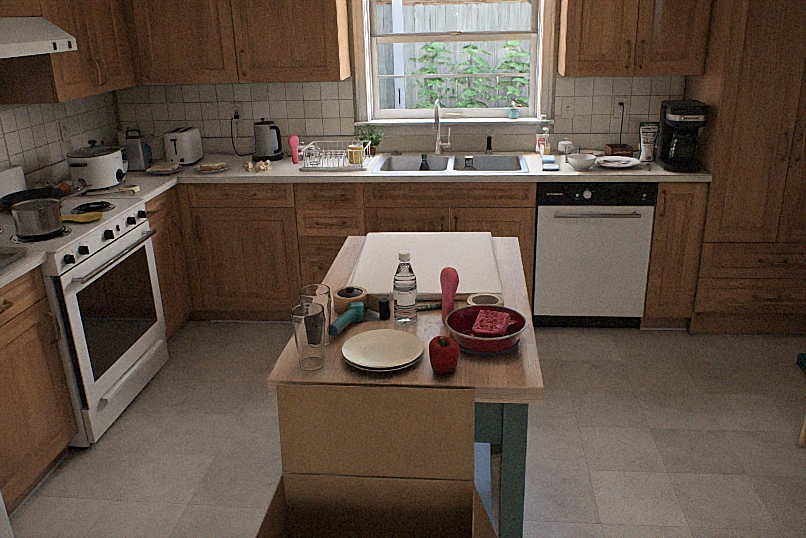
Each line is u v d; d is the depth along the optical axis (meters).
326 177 3.620
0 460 2.373
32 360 2.548
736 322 3.741
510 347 1.707
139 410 3.199
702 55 3.519
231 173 3.734
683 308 3.717
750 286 3.616
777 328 3.730
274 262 3.864
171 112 4.225
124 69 3.740
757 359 3.491
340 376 1.629
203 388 3.375
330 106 4.115
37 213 2.653
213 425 3.067
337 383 1.606
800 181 3.401
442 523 1.634
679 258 3.624
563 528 2.399
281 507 1.621
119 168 3.522
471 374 1.621
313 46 3.699
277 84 4.100
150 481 2.704
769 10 3.144
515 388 1.564
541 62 3.904
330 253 3.817
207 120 4.220
